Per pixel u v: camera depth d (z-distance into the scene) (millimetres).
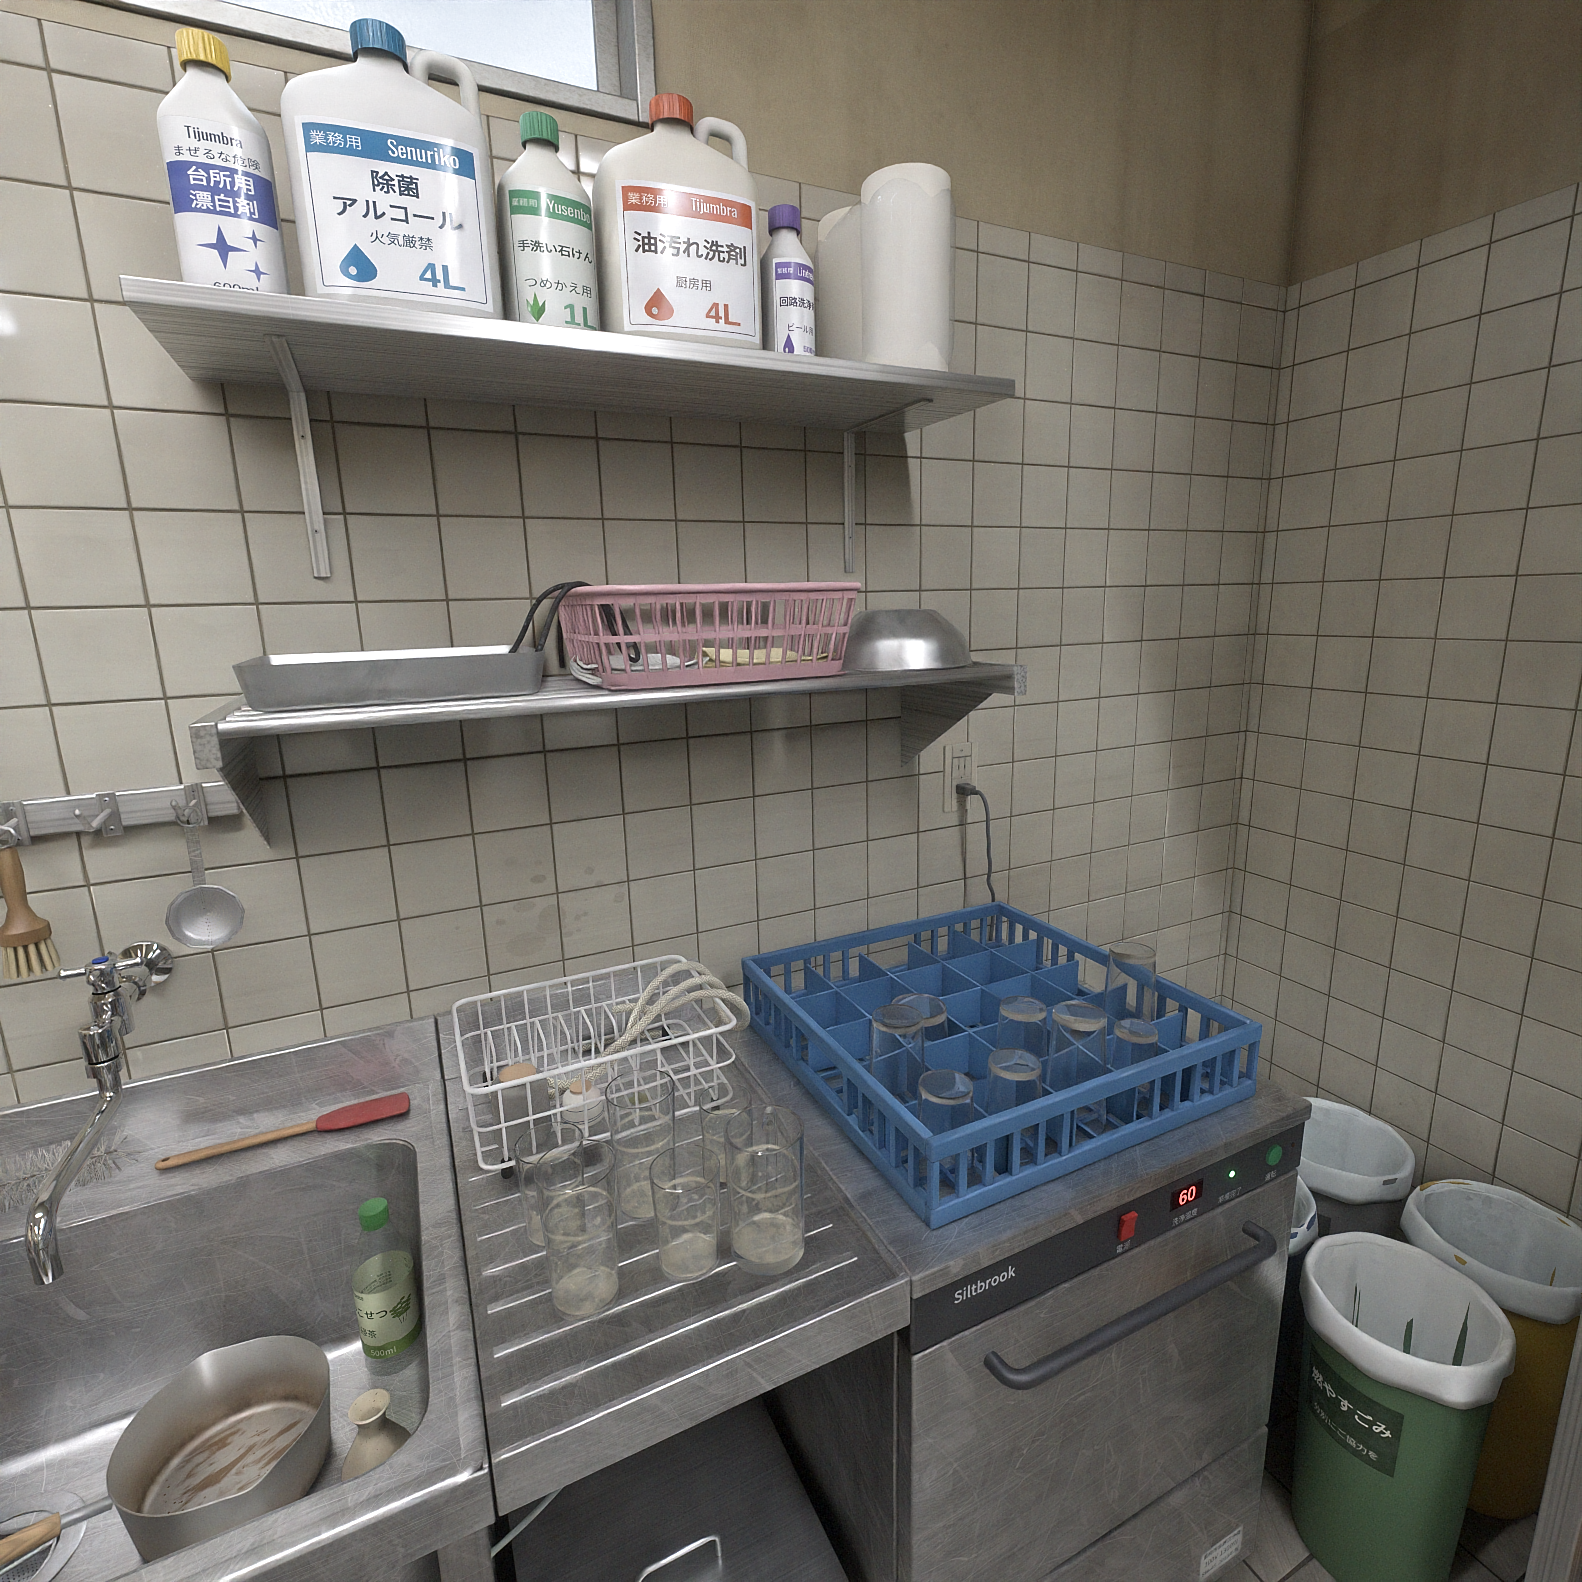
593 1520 1049
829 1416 1012
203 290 684
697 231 912
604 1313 752
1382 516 1482
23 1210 898
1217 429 1574
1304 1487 1245
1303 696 1649
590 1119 983
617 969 1180
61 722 898
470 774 1093
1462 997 1454
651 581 1152
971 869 1502
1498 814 1375
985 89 1239
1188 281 1477
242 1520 781
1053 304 1361
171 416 893
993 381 1033
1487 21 1271
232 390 911
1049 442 1407
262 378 890
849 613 998
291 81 754
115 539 891
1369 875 1573
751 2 1074
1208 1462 1085
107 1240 895
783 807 1309
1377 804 1547
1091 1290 908
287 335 754
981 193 1267
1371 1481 1141
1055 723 1528
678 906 1260
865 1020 1123
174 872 969
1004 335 1331
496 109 972
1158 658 1614
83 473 869
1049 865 1586
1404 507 1449
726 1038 1215
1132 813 1661
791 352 1013
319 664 771
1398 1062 1564
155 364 879
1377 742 1533
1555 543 1269
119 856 942
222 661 952
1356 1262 1281
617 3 1058
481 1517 621
